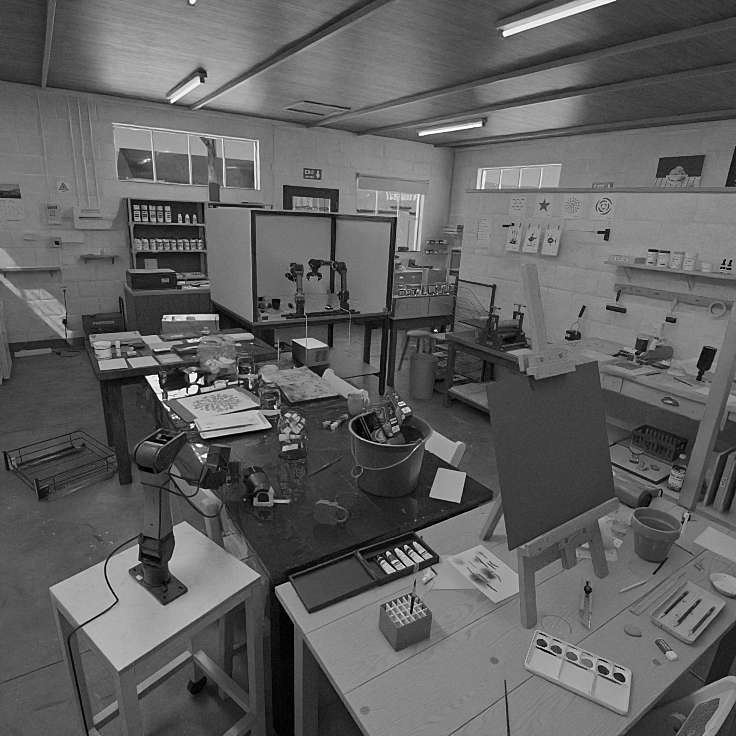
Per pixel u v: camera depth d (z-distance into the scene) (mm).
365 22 3039
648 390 2936
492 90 4487
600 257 3841
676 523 1536
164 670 1666
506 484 1213
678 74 3634
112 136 5625
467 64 3768
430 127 6465
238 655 1975
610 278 3795
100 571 1371
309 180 7093
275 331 7275
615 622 1291
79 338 6030
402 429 1865
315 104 5391
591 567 1498
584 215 3905
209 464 1531
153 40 3550
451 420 4402
